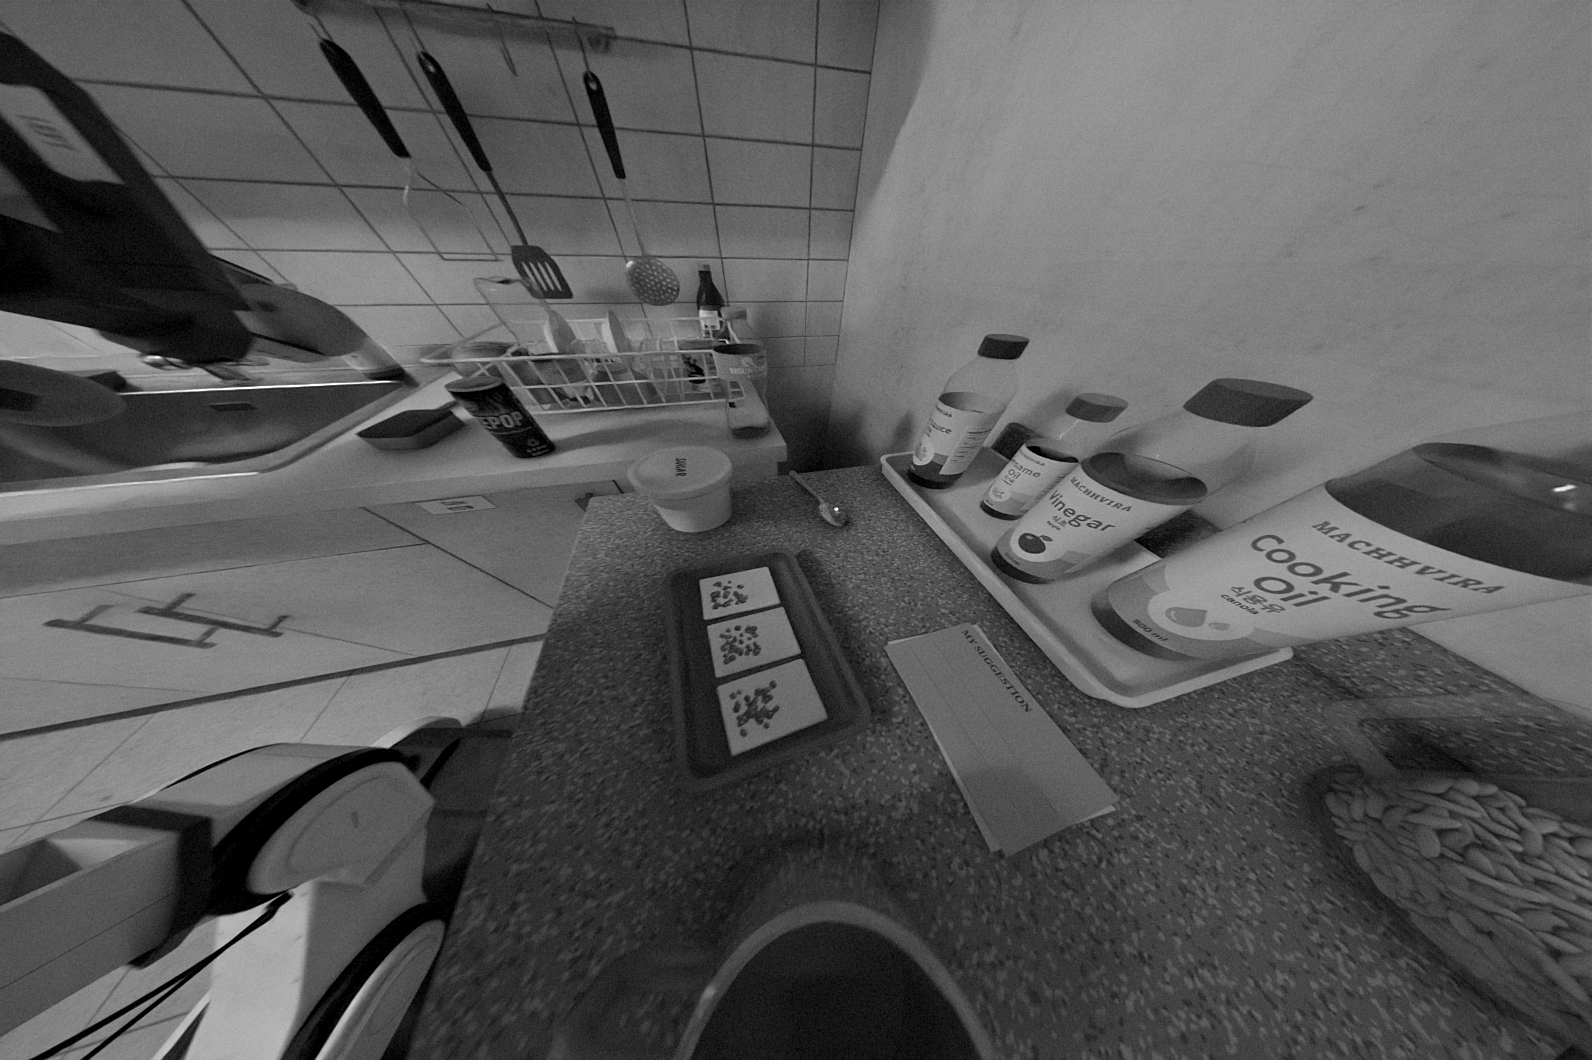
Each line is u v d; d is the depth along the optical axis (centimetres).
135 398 58.2
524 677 91.4
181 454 66.6
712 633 23.6
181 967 54.3
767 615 24.8
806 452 127.5
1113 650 23.7
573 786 17.4
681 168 59.1
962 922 14.1
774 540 32.2
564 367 46.2
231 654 65.3
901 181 54.3
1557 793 16.6
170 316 19.7
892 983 12.7
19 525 32.9
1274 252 21.9
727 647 22.8
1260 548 16.3
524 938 13.6
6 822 67.1
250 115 45.9
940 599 27.2
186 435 64.2
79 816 68.0
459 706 85.4
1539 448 16.1
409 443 43.7
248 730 80.4
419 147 51.1
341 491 37.9
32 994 22.0
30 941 21.9
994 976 13.1
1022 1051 11.9
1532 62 14.6
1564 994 11.3
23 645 50.9
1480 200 16.1
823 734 18.1
